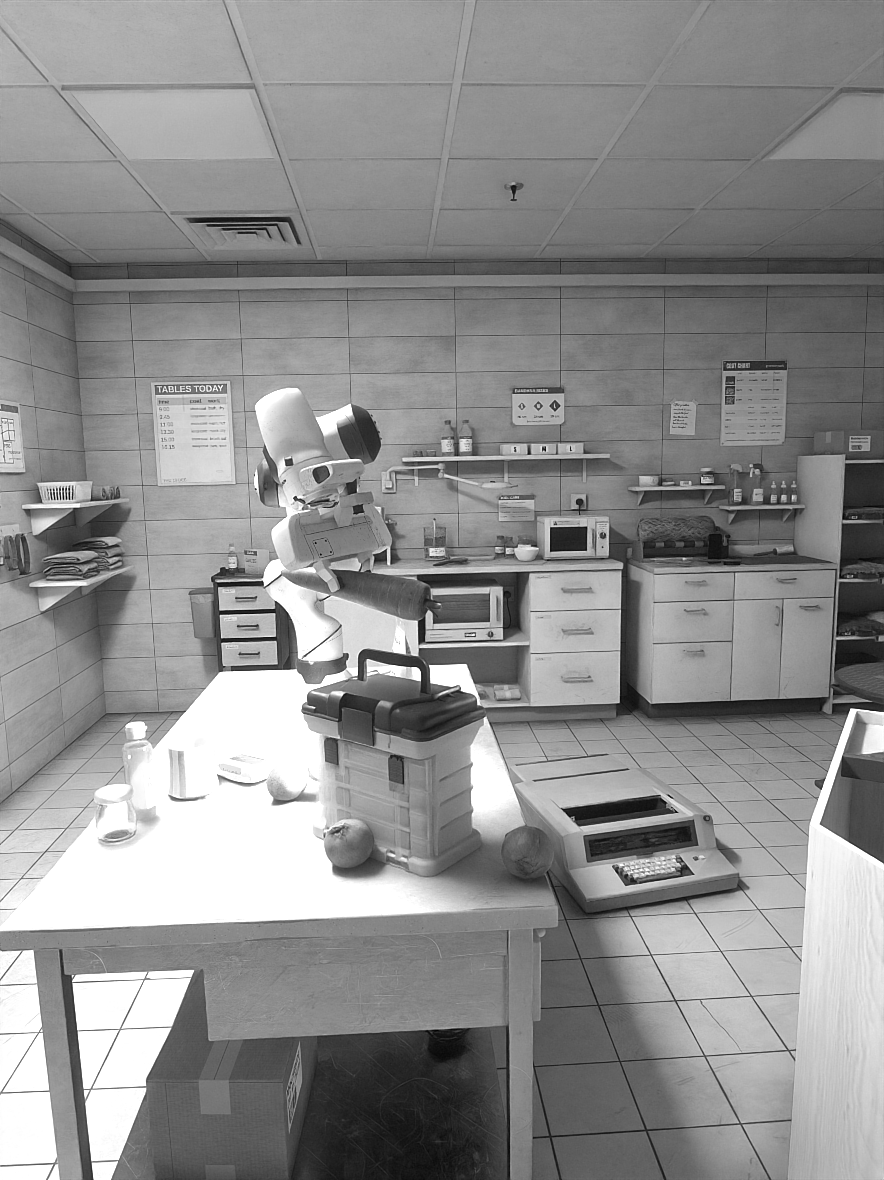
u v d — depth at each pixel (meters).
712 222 3.888
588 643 4.373
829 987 1.128
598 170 3.177
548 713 4.492
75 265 4.405
